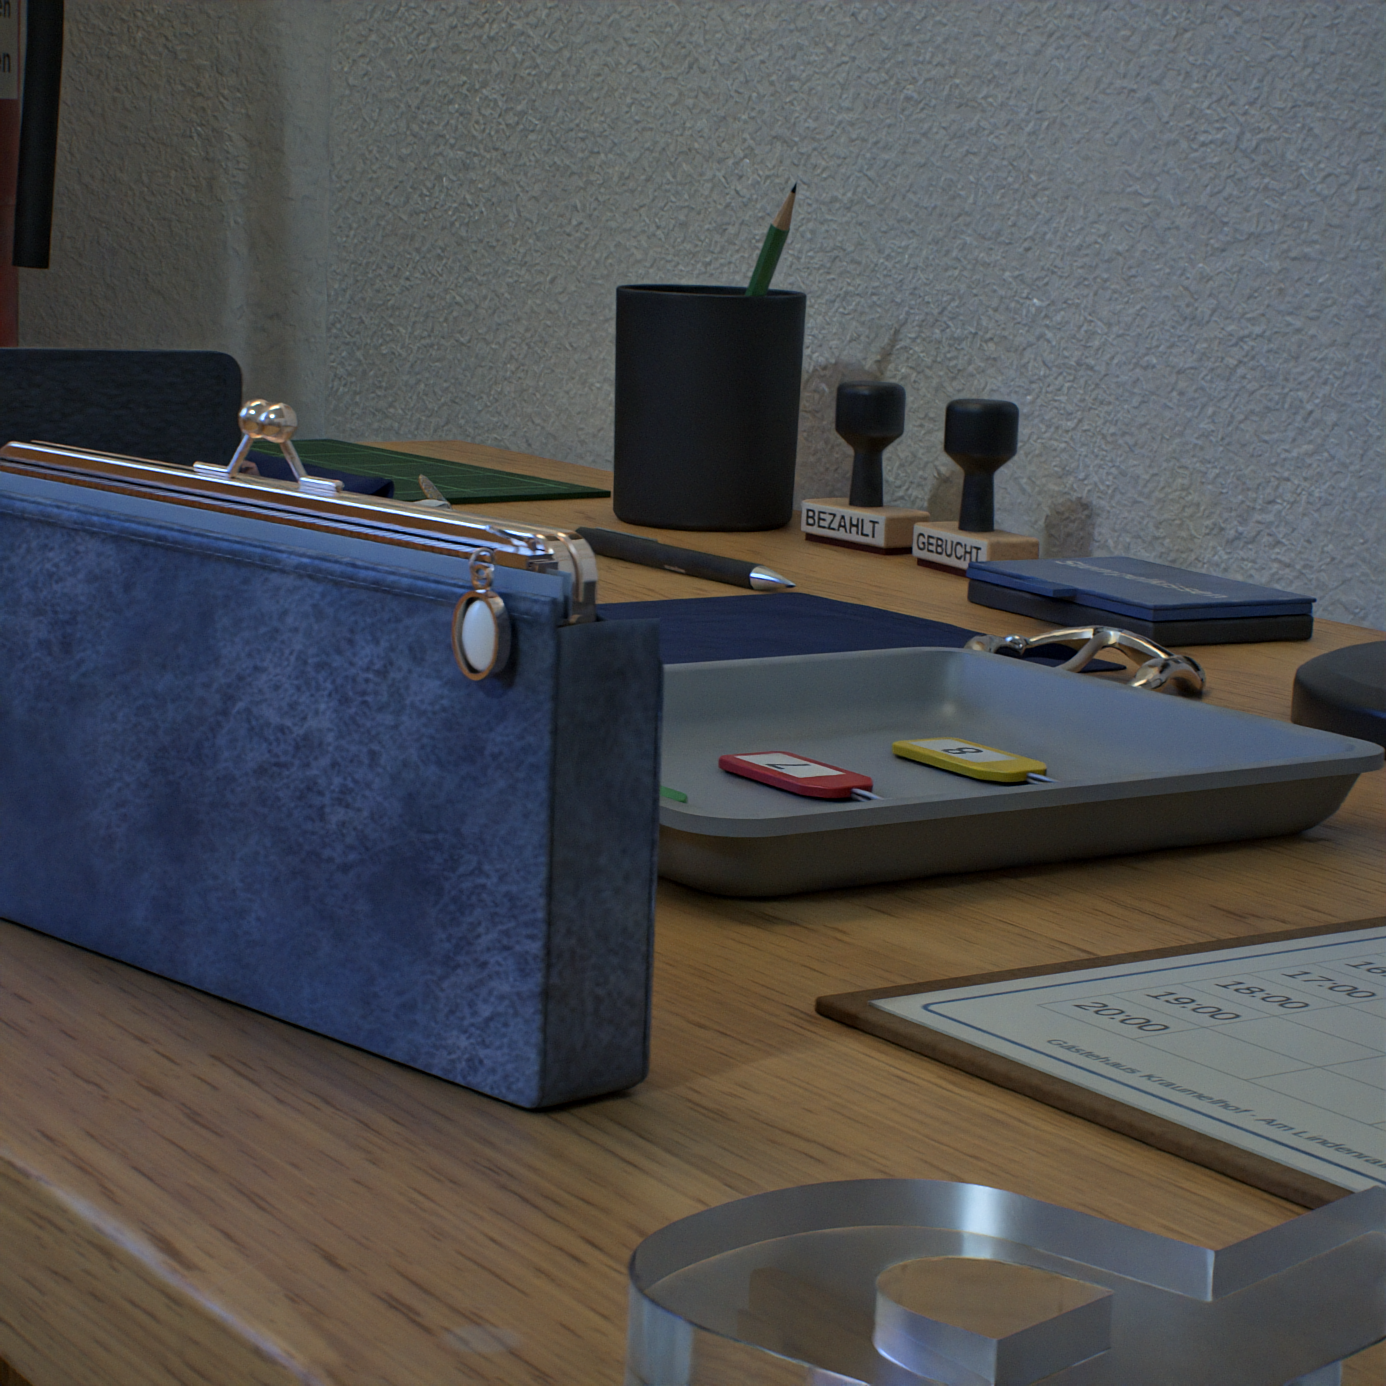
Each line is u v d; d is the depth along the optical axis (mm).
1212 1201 538
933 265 1426
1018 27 1368
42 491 666
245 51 1859
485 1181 534
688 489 1386
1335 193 1220
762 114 1528
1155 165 1302
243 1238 503
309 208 1895
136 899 650
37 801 672
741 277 1551
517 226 1722
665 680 903
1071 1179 547
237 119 1863
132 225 1841
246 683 616
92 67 1813
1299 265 1238
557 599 553
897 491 1458
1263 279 1255
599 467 1668
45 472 667
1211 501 1287
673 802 728
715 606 1171
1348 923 719
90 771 656
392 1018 594
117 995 637
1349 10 1208
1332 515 1231
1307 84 1228
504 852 567
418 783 582
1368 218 1206
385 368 1854
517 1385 449
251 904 622
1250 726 859
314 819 604
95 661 651
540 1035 566
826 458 1502
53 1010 624
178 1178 530
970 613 1186
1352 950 692
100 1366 513
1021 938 709
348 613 592
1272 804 809
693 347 1375
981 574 1203
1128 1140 569
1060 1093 585
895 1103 586
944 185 1416
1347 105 1212
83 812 660
